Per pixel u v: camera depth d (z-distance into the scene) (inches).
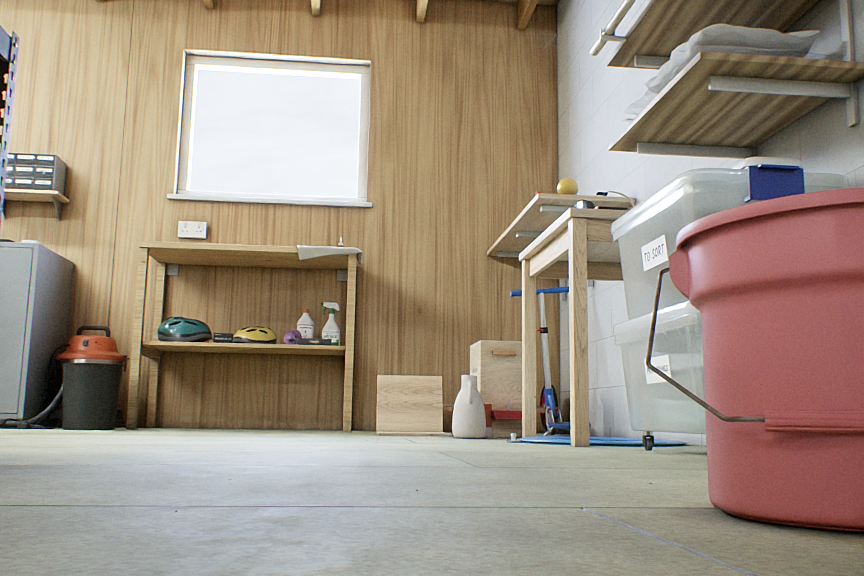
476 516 27.13
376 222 178.87
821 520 24.43
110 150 174.88
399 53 185.56
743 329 27.13
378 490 35.96
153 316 170.50
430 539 21.92
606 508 30.16
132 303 170.43
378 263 177.51
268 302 173.58
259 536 21.98
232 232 175.04
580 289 96.99
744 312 27.14
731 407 27.42
